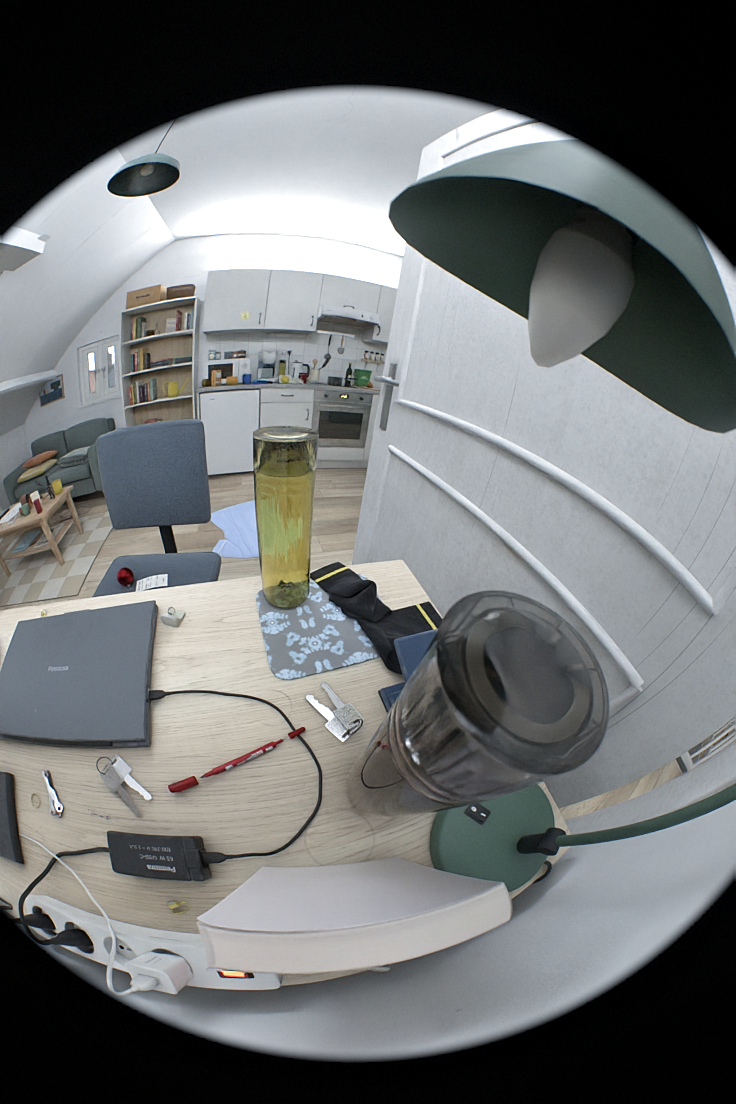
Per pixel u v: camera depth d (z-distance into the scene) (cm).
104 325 128.5
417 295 45.9
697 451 12.0
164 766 21.0
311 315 191.3
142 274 109.5
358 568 50.9
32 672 20.2
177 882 11.6
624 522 23.1
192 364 189.6
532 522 38.0
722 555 11.2
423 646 29.0
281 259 155.8
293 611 40.9
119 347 142.7
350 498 240.9
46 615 29.5
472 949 7.8
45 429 159.6
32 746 14.5
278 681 32.3
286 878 12.2
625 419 19.8
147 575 75.0
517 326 28.8
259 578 45.5
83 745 17.7
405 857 17.9
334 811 21.5
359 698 32.1
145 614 33.3
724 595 10.8
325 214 99.9
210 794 20.3
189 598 39.7
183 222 70.8
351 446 277.7
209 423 211.2
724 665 10.1
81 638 27.2
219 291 145.9
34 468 138.6
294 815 20.6
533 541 38.4
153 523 78.1
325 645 37.2
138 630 31.0
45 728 16.2
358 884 10.4
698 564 14.4
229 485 236.7
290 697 30.9
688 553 15.6
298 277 159.2
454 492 53.5
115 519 73.0
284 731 27.6
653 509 19.4
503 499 42.8
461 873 15.0
